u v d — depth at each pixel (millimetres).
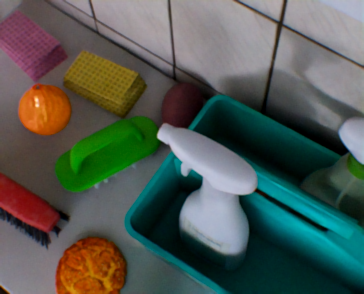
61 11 916
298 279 691
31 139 798
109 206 747
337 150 707
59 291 688
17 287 701
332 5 322
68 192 758
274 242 702
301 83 644
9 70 855
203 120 707
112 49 867
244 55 673
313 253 652
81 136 798
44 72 843
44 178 769
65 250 712
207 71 762
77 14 886
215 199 513
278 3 561
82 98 828
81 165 720
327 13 529
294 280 690
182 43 746
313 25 554
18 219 727
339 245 587
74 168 722
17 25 858
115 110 808
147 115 811
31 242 727
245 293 685
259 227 689
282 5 561
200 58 746
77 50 869
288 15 566
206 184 511
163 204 720
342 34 538
